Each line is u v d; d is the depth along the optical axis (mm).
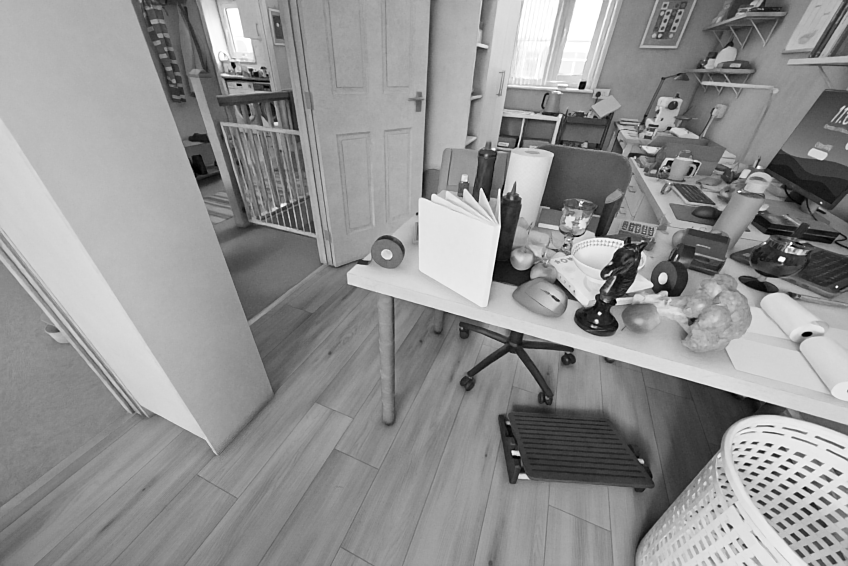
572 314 702
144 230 751
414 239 950
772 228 1083
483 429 1266
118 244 711
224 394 1103
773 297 710
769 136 1858
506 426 1246
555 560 935
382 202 2204
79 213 637
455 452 1187
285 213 3040
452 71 2095
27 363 1457
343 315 1806
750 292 798
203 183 3594
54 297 911
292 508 1021
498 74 2712
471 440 1227
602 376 1506
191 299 903
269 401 1337
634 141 2566
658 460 1188
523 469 1145
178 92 3208
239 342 1106
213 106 2192
